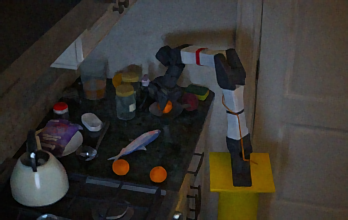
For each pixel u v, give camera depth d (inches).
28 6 44.93
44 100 91.29
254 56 94.66
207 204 114.30
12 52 40.59
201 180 106.21
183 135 88.13
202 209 112.58
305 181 105.74
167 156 83.34
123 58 101.52
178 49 82.53
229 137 81.60
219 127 104.16
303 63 93.67
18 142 83.95
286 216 111.05
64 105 91.11
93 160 79.63
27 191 69.99
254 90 98.53
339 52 91.08
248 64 95.42
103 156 83.23
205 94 97.40
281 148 103.60
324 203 107.41
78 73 104.14
